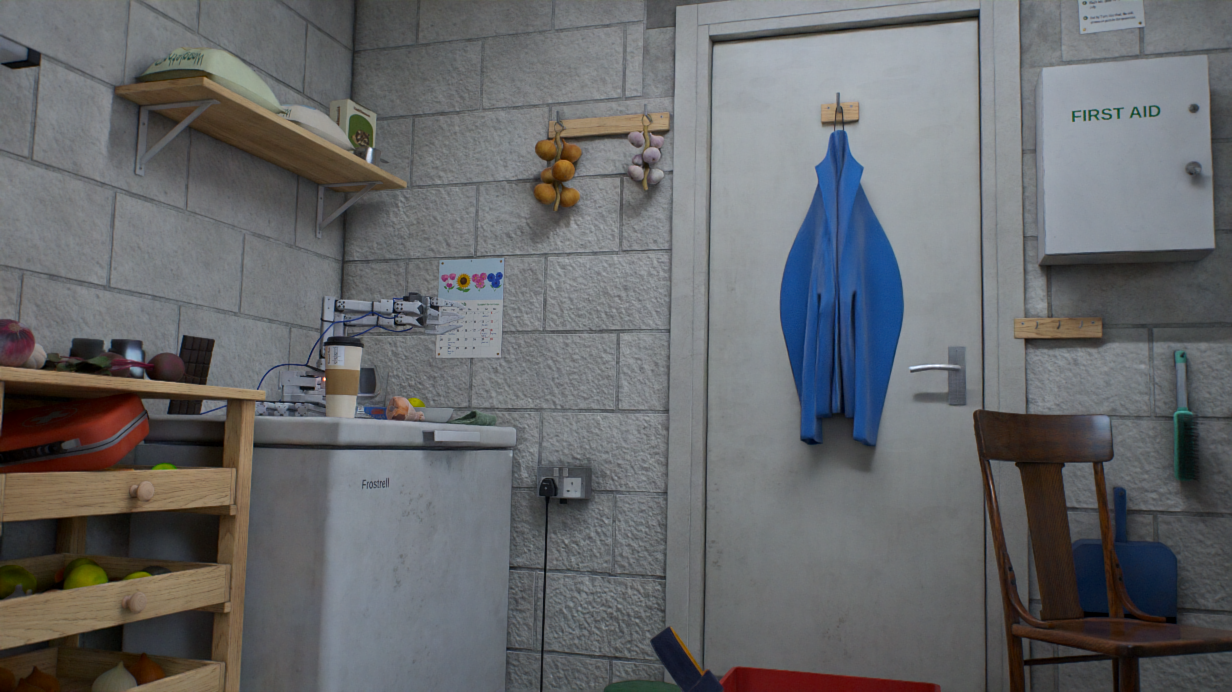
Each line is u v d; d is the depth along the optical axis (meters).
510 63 3.020
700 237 2.781
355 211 3.129
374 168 2.847
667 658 2.193
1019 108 2.562
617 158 2.889
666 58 2.878
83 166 2.161
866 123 2.719
